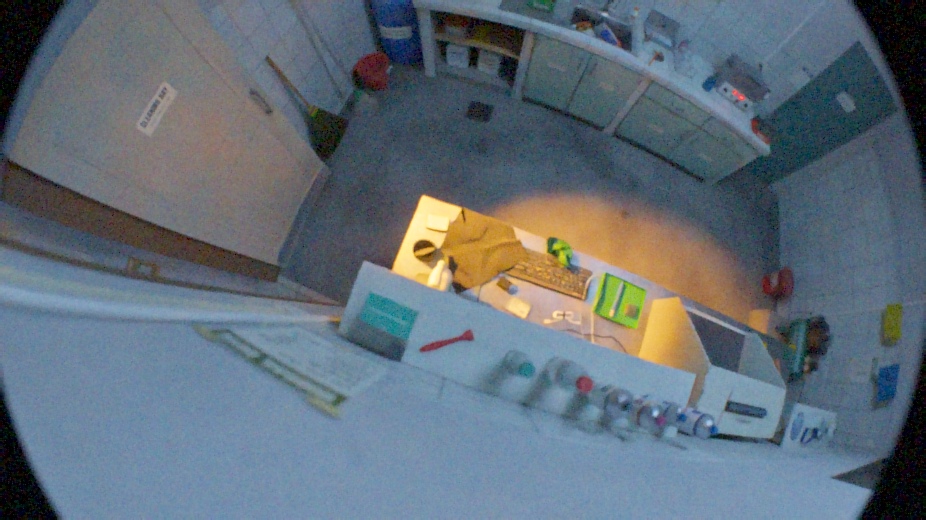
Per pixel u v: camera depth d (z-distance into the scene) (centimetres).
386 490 20.3
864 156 84.7
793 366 135.7
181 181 94.6
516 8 152.9
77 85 28.2
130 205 71.1
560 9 153.9
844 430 69.2
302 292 204.9
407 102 232.2
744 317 198.1
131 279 30.6
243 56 113.1
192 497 9.3
